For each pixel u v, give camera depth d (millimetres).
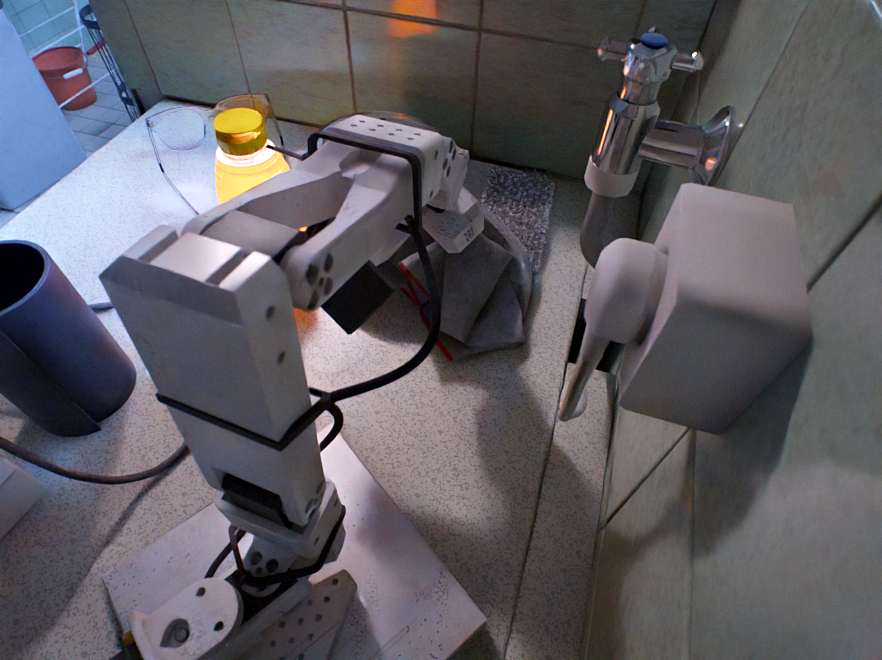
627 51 291
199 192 598
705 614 176
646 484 287
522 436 420
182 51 666
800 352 161
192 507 378
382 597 330
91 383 391
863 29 171
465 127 625
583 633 333
